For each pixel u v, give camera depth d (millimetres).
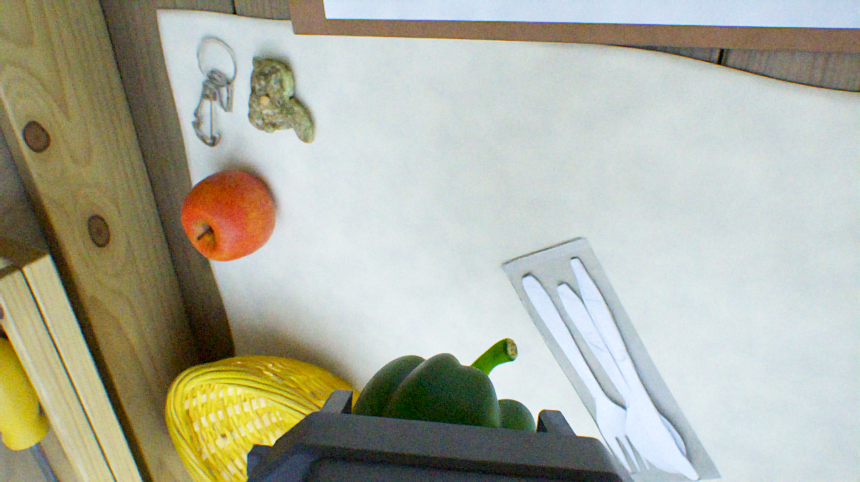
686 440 384
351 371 511
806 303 307
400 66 350
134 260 516
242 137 437
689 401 369
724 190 299
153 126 478
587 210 339
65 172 443
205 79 426
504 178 354
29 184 431
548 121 325
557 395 416
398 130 372
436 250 404
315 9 353
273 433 600
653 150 306
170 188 506
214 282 542
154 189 517
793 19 249
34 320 357
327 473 159
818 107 263
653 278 340
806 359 321
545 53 308
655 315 351
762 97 272
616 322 366
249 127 429
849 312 299
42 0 401
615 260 346
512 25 305
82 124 446
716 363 348
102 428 420
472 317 418
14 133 408
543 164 338
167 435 600
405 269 425
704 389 360
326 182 420
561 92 314
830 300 301
